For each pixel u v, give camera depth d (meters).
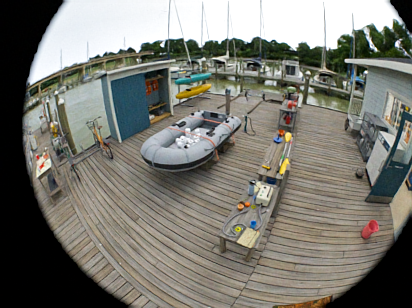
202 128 4.571
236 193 2.959
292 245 1.831
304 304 0.748
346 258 1.256
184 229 2.171
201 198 2.817
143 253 1.587
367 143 3.964
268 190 2.032
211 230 2.187
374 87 4.045
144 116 5.215
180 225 2.223
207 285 1.277
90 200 2.200
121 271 1.125
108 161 3.512
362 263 0.968
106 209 2.156
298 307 0.729
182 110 7.140
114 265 1.169
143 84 4.875
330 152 4.143
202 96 9.339
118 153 3.903
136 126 4.960
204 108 7.400
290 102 5.071
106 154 3.781
